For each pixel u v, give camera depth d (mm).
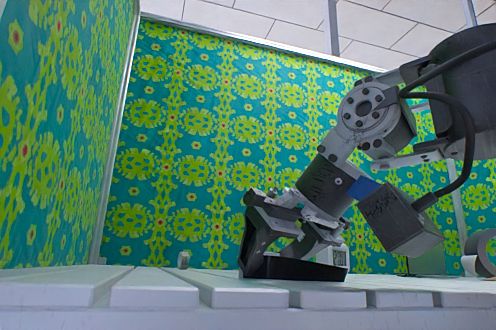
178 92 1013
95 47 576
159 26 1063
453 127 234
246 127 1048
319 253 817
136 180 896
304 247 357
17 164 316
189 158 960
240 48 1133
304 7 4129
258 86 1108
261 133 1058
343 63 1235
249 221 302
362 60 5134
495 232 680
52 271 307
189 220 907
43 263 437
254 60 1136
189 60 1058
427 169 1228
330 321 203
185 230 896
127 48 984
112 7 678
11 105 288
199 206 927
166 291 180
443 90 249
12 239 326
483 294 244
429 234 229
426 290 248
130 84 973
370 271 1028
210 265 888
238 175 991
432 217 1167
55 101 403
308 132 1114
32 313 159
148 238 861
